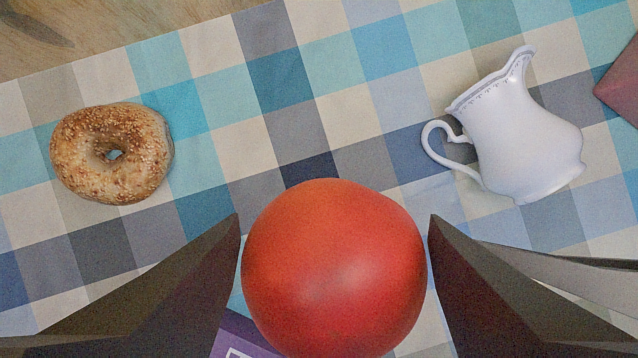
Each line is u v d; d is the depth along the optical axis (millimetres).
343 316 102
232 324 335
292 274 104
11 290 362
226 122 364
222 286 111
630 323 371
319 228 107
